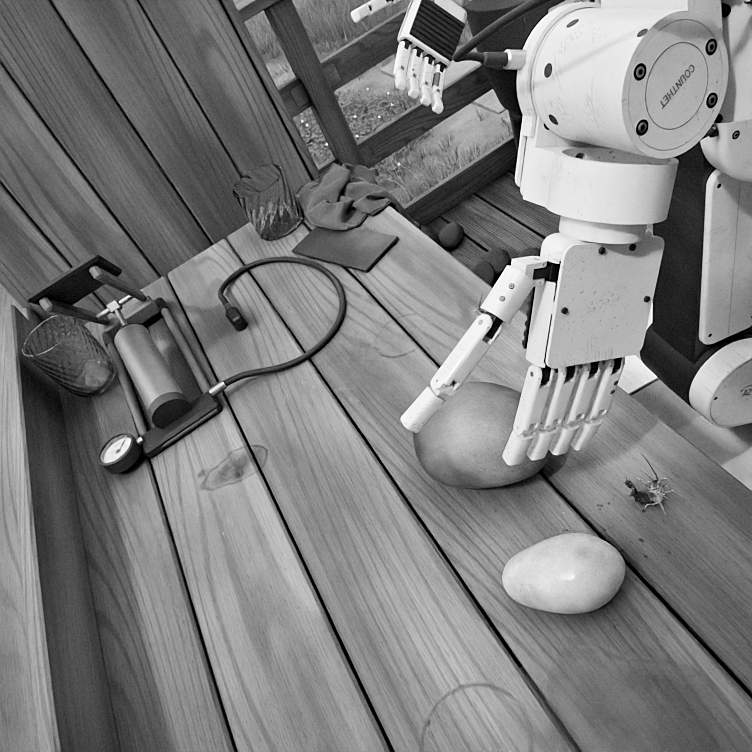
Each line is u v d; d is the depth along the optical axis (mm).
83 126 1100
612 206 424
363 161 2331
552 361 471
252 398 881
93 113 1097
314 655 615
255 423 847
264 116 1204
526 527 621
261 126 1210
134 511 823
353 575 654
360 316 910
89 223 1175
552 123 454
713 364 1035
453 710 542
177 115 1148
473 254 2363
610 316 477
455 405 626
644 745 478
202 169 1206
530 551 555
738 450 1309
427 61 1018
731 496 572
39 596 659
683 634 517
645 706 494
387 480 713
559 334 465
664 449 622
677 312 1041
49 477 839
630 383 1294
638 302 483
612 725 494
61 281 795
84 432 966
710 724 471
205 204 1237
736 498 569
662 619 529
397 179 3859
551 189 452
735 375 1022
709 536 557
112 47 1063
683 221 940
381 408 784
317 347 890
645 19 385
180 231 1242
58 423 973
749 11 406
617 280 467
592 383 511
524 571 547
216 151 1200
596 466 635
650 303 488
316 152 4443
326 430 793
